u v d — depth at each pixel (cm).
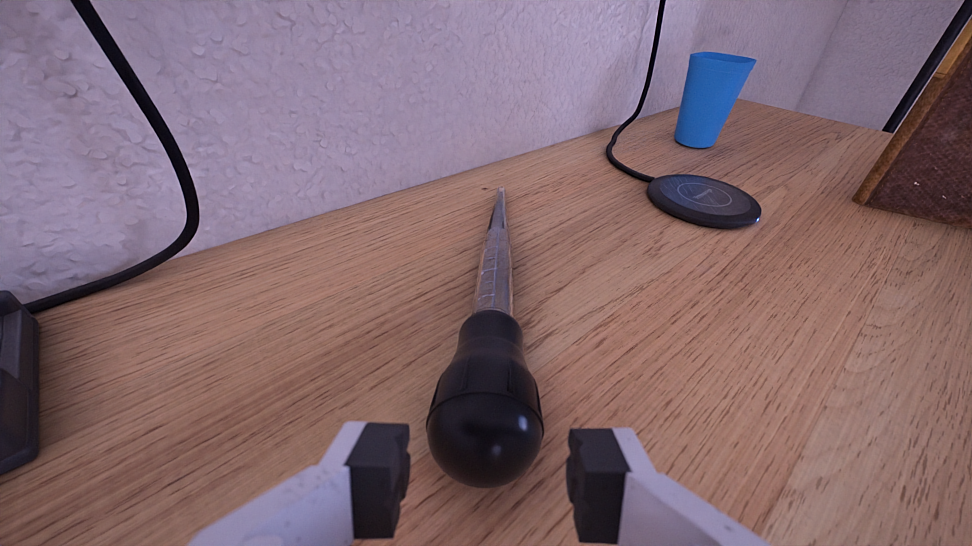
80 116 20.6
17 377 17.0
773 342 23.2
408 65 31.2
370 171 33.4
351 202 33.6
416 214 32.9
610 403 19.3
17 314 19.8
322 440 17.1
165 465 15.9
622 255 29.6
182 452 16.3
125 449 16.3
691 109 47.1
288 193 29.7
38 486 15.0
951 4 89.9
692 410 19.2
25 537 13.7
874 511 15.9
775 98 99.6
